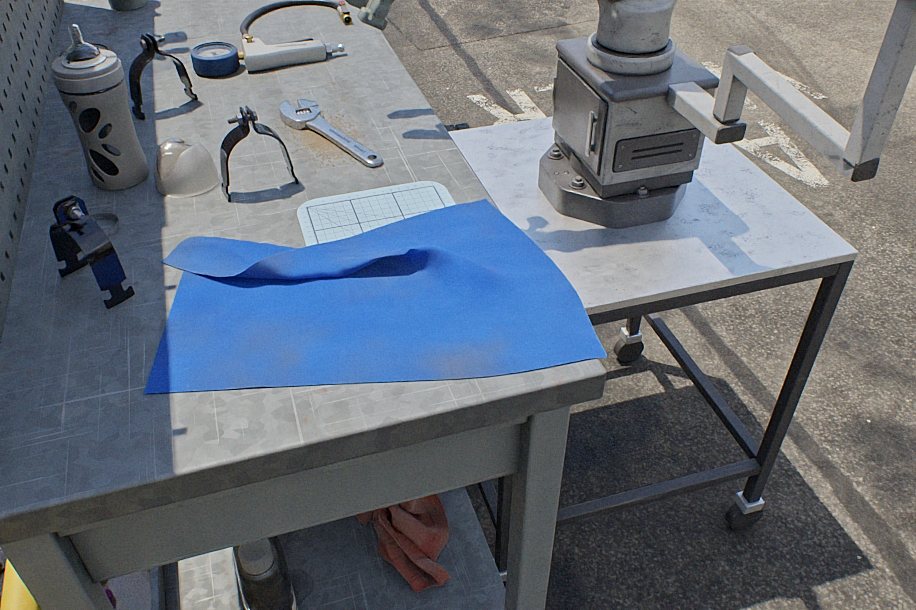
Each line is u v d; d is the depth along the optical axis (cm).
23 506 59.0
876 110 69.8
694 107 101.5
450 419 67.0
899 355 195.3
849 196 251.8
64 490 60.1
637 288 107.3
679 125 111.2
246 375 69.2
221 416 65.7
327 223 87.2
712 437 175.5
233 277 80.1
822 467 168.9
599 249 114.3
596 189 116.9
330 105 110.4
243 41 121.6
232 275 78.1
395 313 75.1
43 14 122.9
